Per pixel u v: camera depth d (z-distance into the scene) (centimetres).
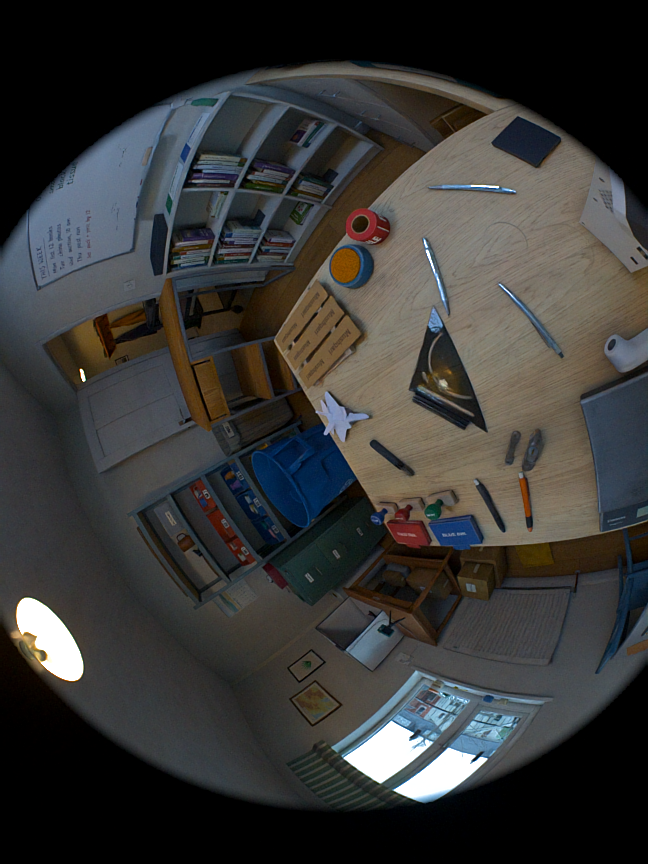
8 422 40.5
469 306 26.2
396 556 186.1
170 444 193.1
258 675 142.0
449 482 42.1
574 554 89.3
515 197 12.2
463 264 23.4
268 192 73.8
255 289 194.6
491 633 96.1
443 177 16.2
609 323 12.8
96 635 44.8
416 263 27.7
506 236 17.1
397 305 33.6
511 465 31.7
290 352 54.8
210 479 206.7
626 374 13.3
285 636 188.2
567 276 14.4
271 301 187.7
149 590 137.6
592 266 10.8
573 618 62.4
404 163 60.6
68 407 130.2
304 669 139.9
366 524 212.8
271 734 63.6
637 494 12.6
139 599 127.8
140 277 95.3
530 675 48.9
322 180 82.6
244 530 209.6
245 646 162.7
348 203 96.3
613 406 14.1
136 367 171.7
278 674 140.0
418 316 32.3
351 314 40.4
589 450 20.9
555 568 102.3
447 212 19.9
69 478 119.0
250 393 186.3
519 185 10.4
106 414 147.3
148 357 183.4
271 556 182.3
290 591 193.3
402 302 32.8
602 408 15.4
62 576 50.8
